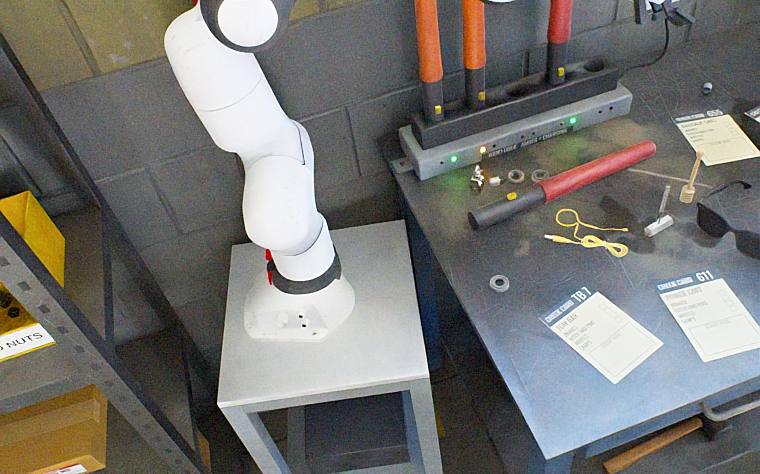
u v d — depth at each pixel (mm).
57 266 1096
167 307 1455
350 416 1561
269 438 1334
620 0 1321
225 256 1452
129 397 1037
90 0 991
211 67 824
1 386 970
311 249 1089
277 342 1229
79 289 1086
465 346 1794
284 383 1166
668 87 1352
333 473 1573
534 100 1237
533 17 1280
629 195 1158
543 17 1288
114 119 1139
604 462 1509
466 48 1134
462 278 1076
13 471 1259
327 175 1386
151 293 1443
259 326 1240
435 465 1440
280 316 1197
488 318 1016
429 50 1099
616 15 1345
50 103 1081
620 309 998
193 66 821
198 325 1582
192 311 1540
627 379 918
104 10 1008
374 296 1276
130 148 1188
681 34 1442
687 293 1001
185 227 1357
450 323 1942
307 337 1217
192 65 820
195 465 1254
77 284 1094
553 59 1209
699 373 911
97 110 1117
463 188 1222
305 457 1504
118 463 1314
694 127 1256
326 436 1533
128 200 1264
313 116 1274
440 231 1154
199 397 1790
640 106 1322
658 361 931
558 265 1070
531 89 1242
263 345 1228
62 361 988
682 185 1159
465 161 1249
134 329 1518
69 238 1175
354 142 1350
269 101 907
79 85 1079
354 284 1302
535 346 972
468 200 1198
